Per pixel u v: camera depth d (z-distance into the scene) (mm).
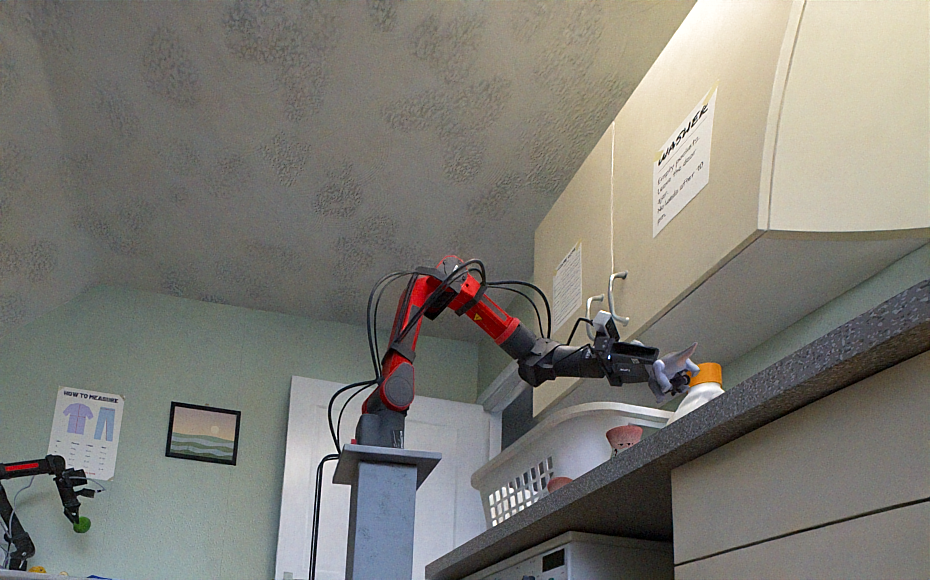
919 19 1265
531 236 2533
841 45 1250
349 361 3162
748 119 1261
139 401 2969
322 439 2932
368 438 1106
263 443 3020
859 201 1211
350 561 1079
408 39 1844
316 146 2202
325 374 3130
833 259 1258
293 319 3158
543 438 1455
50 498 2829
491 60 1886
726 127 1307
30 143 2196
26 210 2416
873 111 1238
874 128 1234
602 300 1643
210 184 2400
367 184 2343
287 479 2865
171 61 1956
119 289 3054
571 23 1803
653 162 1504
